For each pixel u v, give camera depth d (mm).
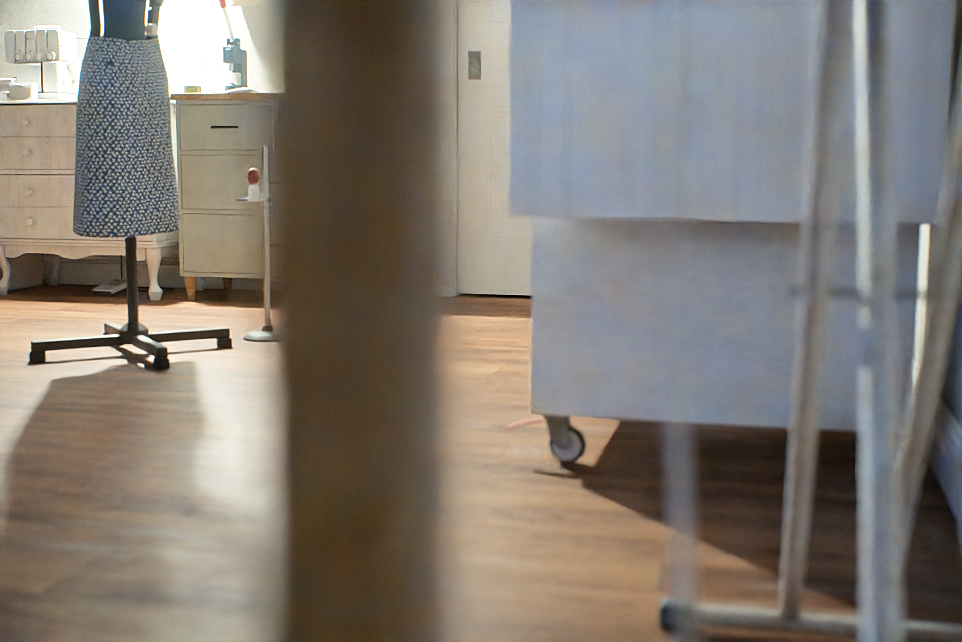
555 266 2283
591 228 2258
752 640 1492
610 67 2133
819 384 1167
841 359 2181
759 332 2209
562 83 2157
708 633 1514
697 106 2106
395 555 275
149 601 1610
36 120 5027
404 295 267
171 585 1672
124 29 3404
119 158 3403
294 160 269
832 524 1970
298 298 273
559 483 2216
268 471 280
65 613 1564
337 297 271
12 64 5559
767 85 2074
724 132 2101
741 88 2085
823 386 2195
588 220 2257
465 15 5054
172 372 3330
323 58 264
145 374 3296
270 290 274
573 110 2159
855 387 2181
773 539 1892
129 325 3600
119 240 5008
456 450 304
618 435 2603
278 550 282
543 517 2005
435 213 277
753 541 1882
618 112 2140
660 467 2334
